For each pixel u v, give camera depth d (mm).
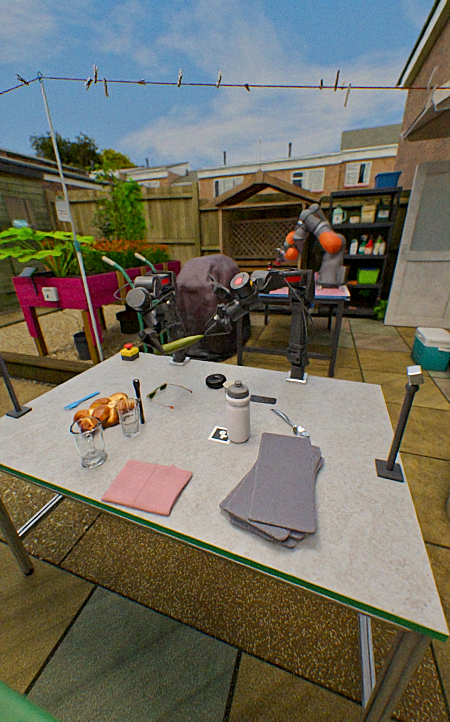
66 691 873
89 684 886
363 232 4565
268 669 905
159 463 801
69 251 3140
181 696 857
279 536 563
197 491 709
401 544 574
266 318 4311
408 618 464
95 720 819
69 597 1104
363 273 4254
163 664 922
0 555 1261
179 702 846
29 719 247
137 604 1076
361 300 4966
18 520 1418
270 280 860
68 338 3684
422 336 2801
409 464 1679
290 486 666
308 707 830
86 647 967
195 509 662
